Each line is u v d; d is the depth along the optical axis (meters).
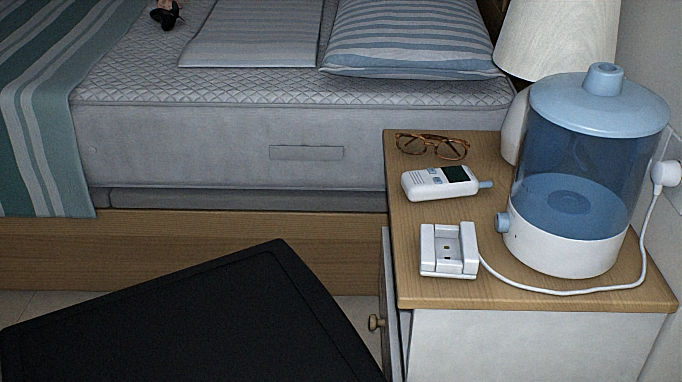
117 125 1.270
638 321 0.843
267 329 1.004
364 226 1.411
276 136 1.277
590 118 0.711
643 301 0.808
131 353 0.961
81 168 1.325
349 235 1.428
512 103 1.053
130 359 0.952
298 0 1.747
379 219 1.398
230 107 1.254
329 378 0.923
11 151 1.309
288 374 0.929
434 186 0.978
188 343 0.979
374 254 1.461
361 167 1.319
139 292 1.069
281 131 1.272
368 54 1.233
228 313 1.033
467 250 0.831
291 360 0.951
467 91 1.280
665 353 0.866
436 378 0.924
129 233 1.438
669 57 0.847
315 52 1.399
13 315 1.526
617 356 0.887
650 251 0.892
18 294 1.588
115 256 1.481
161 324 1.012
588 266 0.821
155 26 1.598
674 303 0.806
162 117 1.258
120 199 1.379
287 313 1.034
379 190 1.369
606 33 0.899
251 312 1.036
